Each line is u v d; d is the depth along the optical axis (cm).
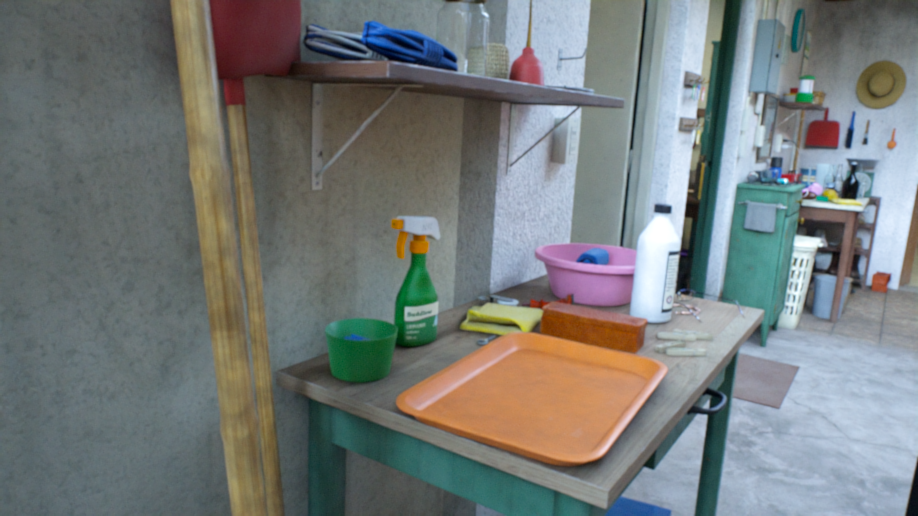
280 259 98.0
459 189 135.0
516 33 144.4
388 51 91.1
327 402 95.1
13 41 65.1
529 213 162.5
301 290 102.5
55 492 75.4
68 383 74.7
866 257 513.7
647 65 252.9
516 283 162.4
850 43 524.0
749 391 300.1
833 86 534.3
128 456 82.3
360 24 104.4
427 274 113.6
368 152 110.5
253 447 70.4
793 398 295.9
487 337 121.2
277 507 91.1
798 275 422.9
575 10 166.5
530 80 124.4
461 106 131.1
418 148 121.6
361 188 110.4
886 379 325.8
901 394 307.3
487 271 149.7
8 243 67.4
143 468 84.3
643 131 257.2
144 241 79.7
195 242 85.6
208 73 65.7
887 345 380.9
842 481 225.9
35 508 73.8
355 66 81.1
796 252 393.0
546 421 87.3
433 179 127.0
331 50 89.1
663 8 245.7
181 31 64.7
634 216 263.8
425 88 100.2
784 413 279.3
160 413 85.1
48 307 71.6
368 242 114.0
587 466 76.8
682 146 264.2
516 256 160.3
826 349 367.8
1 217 66.5
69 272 72.9
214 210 66.7
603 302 145.3
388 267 119.6
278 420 102.7
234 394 68.9
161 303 82.9
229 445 69.6
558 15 159.4
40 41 67.1
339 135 104.3
